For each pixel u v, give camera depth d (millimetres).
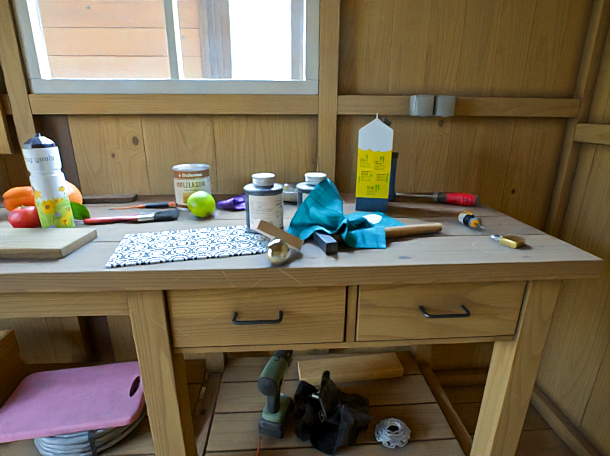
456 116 1174
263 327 696
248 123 1139
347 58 1097
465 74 1134
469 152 1216
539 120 1196
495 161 1233
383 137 897
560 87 1167
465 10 1076
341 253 672
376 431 1011
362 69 1111
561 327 1295
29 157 699
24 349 1347
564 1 1083
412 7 1063
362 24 1070
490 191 1267
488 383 848
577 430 1210
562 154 1230
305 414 1002
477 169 1237
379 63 1108
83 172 1154
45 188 721
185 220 873
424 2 1061
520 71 1143
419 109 1071
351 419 973
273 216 753
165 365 702
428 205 1030
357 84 1124
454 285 694
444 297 701
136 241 716
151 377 709
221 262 628
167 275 599
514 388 782
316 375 1205
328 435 1014
